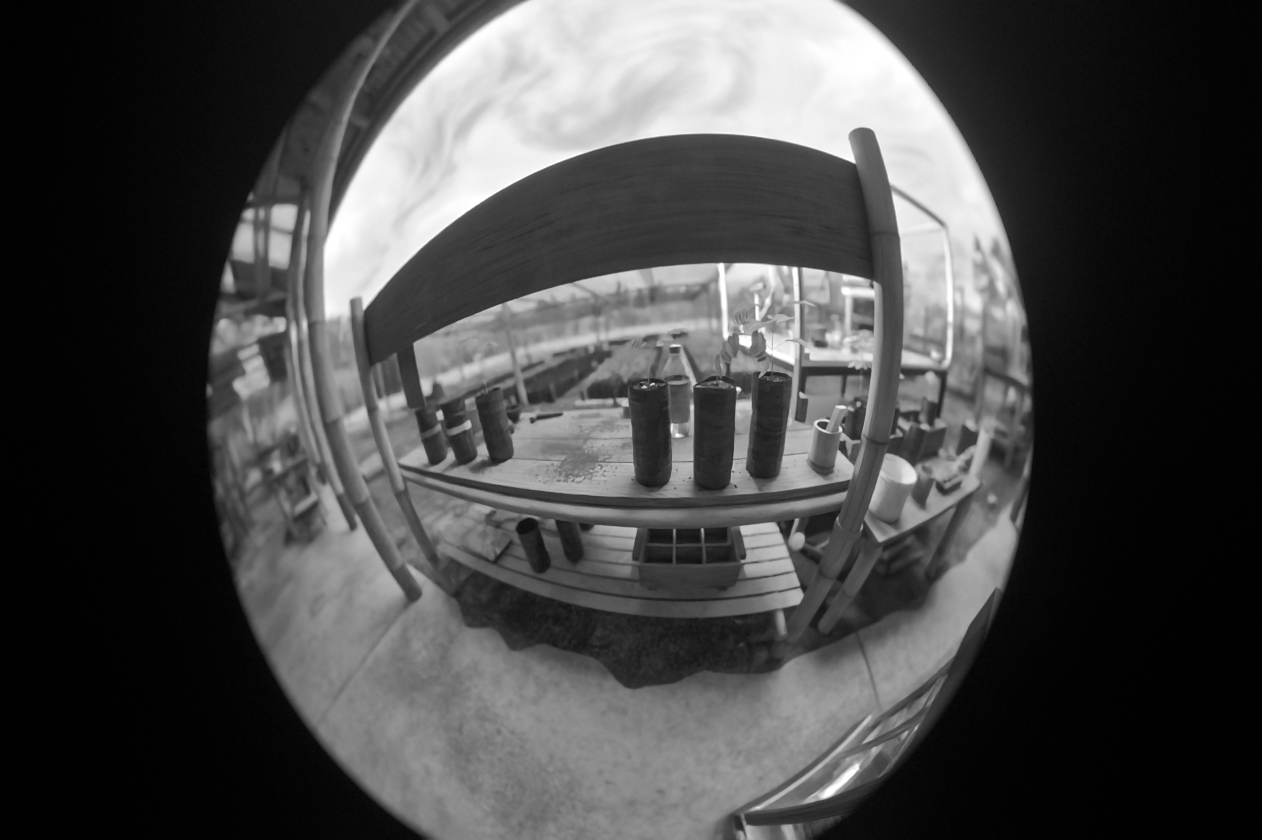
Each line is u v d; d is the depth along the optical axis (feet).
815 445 1.329
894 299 0.585
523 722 1.255
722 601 1.901
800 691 1.085
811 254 0.818
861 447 0.935
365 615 1.659
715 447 1.335
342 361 44.198
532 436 2.623
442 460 2.222
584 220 1.026
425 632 1.917
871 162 0.391
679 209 0.923
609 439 2.336
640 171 0.894
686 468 1.718
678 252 0.991
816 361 2.380
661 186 0.902
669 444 1.519
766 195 0.791
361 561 2.597
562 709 1.453
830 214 0.708
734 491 1.386
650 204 0.943
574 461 2.015
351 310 1.433
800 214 0.769
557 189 0.992
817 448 1.307
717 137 0.744
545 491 1.669
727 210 0.871
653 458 1.491
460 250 1.196
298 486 2.657
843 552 1.025
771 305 4.990
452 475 1.943
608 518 1.532
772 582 1.898
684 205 0.911
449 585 2.621
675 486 1.548
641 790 0.681
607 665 1.944
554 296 23.550
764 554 2.250
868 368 2.199
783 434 1.308
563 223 1.048
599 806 0.539
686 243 0.969
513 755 0.896
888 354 0.687
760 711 1.104
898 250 0.485
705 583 2.019
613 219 1.000
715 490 1.435
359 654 1.045
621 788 0.711
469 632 2.142
